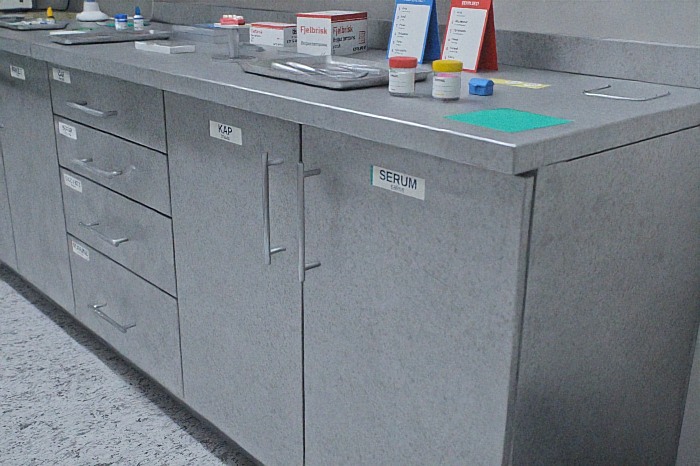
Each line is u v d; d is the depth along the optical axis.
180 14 2.536
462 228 1.054
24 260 2.491
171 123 1.590
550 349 1.097
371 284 1.222
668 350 1.380
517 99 1.218
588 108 1.148
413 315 1.164
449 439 1.163
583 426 1.228
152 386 2.129
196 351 1.722
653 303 1.289
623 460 1.368
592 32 1.485
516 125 1.021
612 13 1.447
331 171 1.237
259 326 1.500
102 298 2.067
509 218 0.990
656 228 1.226
